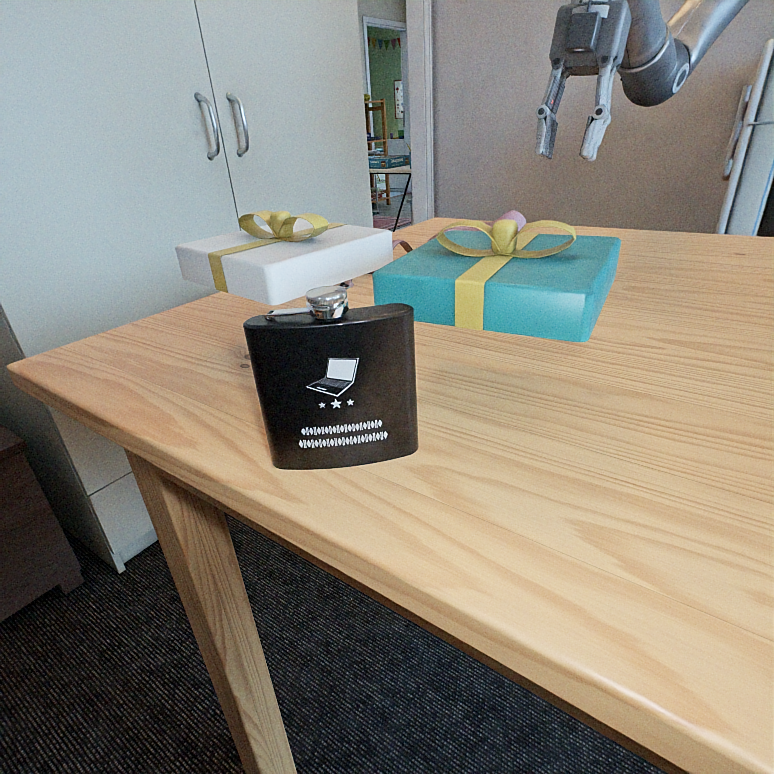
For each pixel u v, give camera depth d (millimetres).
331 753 945
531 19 2488
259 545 1419
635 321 486
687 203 2429
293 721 999
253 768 808
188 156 1217
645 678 186
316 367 274
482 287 293
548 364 416
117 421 376
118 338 527
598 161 2574
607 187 2600
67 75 984
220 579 619
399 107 11143
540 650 200
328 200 1634
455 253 360
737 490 271
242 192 1363
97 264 1107
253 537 1448
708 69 2186
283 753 834
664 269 627
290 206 1510
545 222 332
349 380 280
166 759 955
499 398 372
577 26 588
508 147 2804
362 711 1008
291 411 288
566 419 342
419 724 980
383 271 328
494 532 254
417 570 236
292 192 1504
